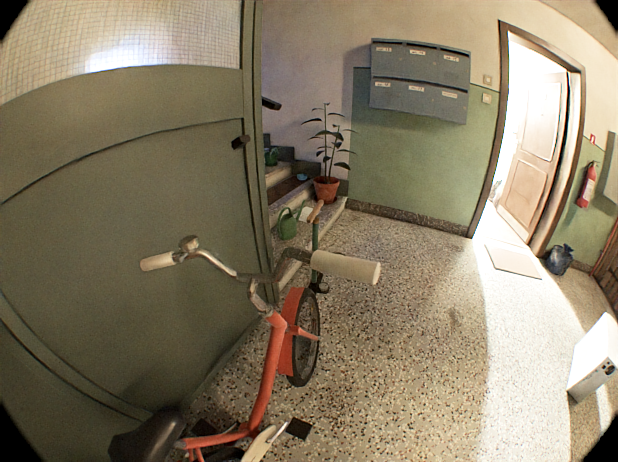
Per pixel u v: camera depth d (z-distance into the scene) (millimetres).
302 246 1311
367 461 372
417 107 1283
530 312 789
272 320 449
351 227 1791
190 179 470
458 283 1150
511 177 1841
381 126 1589
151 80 271
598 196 588
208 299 615
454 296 1057
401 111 1370
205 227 557
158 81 287
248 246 776
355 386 670
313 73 1588
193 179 479
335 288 1180
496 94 977
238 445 419
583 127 513
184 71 331
